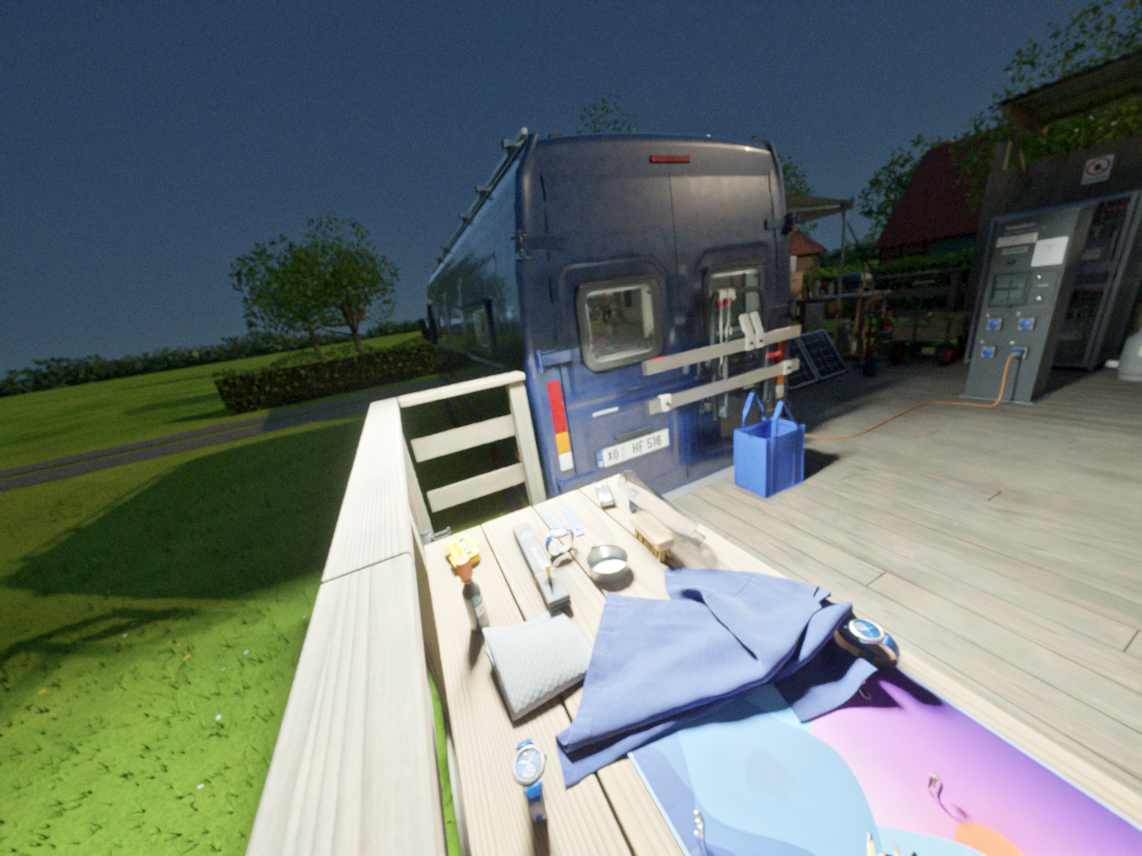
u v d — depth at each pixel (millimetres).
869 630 434
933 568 1548
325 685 299
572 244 1793
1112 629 1211
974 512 1831
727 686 422
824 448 2704
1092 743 953
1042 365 2849
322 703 284
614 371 2056
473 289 2628
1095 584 1371
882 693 411
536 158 1655
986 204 4067
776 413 2087
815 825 322
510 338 2003
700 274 2149
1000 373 3010
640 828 338
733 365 2428
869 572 1576
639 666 480
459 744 429
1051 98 3297
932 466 2273
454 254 3219
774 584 577
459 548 761
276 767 246
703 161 2022
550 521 841
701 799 349
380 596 391
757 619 507
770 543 1836
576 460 2085
